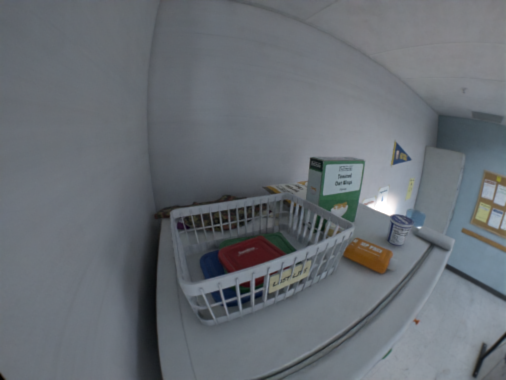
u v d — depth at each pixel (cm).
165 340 17.3
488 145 127.2
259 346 18.4
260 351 17.6
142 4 26.4
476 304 99.5
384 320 19.8
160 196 69.0
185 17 52.3
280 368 15.3
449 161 155.0
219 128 72.7
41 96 6.6
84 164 15.5
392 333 17.0
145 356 17.5
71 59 9.4
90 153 17.1
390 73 115.3
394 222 38.4
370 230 48.2
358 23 63.9
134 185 39.4
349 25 68.0
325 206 47.1
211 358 16.0
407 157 158.4
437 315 121.8
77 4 6.1
